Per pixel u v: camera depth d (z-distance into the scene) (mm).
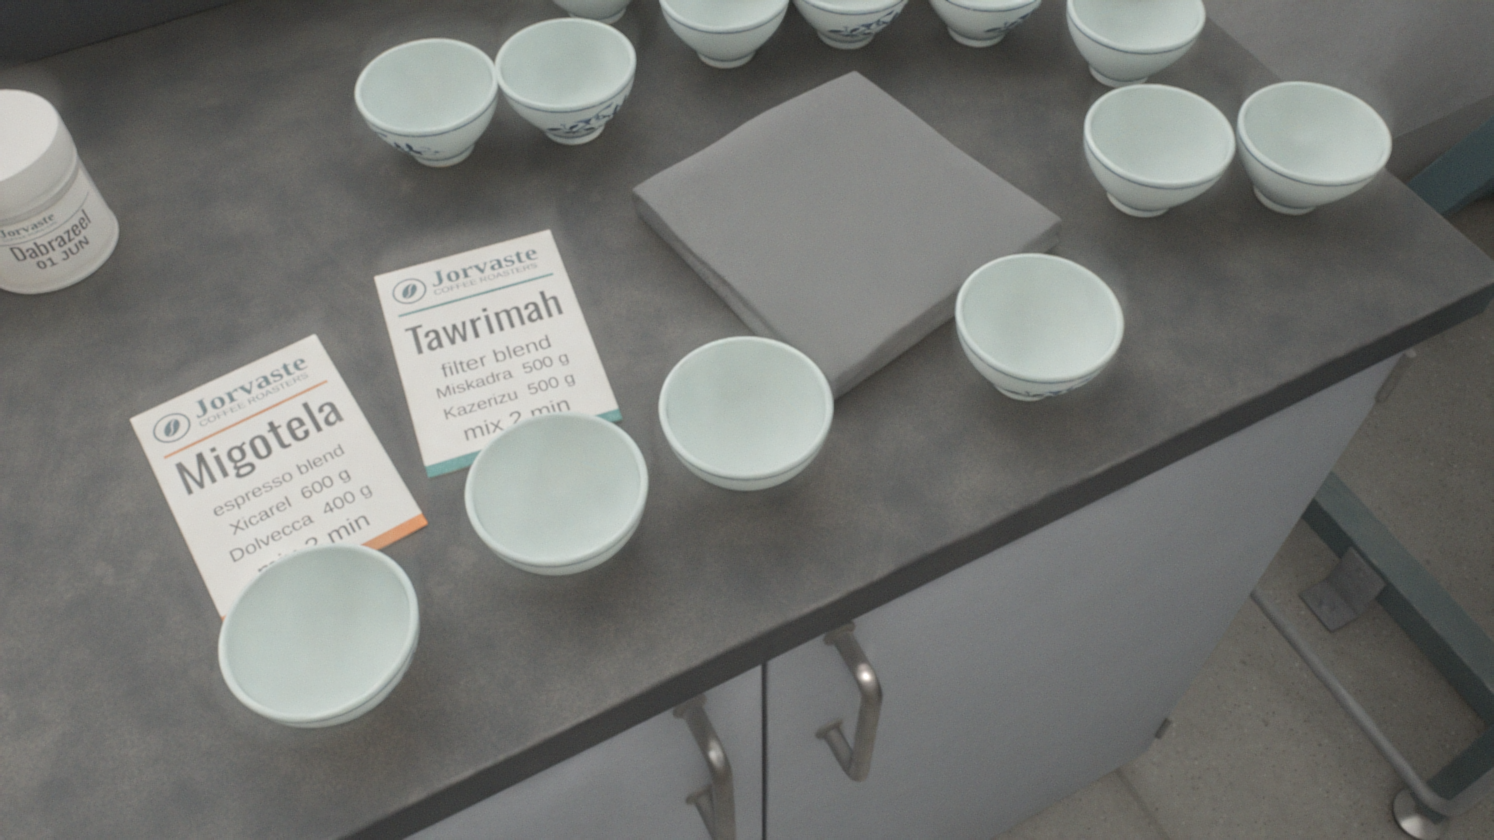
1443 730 1518
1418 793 1341
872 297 702
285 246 759
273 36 874
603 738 609
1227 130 740
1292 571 1645
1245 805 1467
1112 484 682
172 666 601
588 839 771
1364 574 1559
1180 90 759
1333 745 1509
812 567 629
